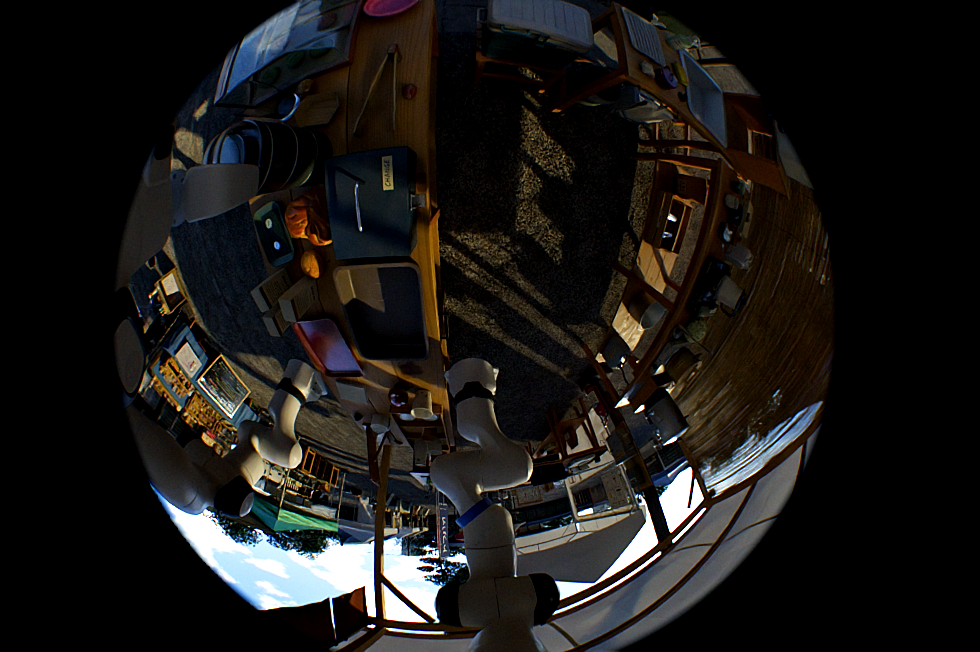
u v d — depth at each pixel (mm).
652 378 1154
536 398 2448
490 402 572
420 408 734
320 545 14684
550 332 1797
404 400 680
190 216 55
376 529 704
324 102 212
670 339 949
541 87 664
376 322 550
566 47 282
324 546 15529
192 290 1009
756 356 473
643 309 1248
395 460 3655
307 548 12529
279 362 1775
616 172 1026
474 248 1316
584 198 1148
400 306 528
